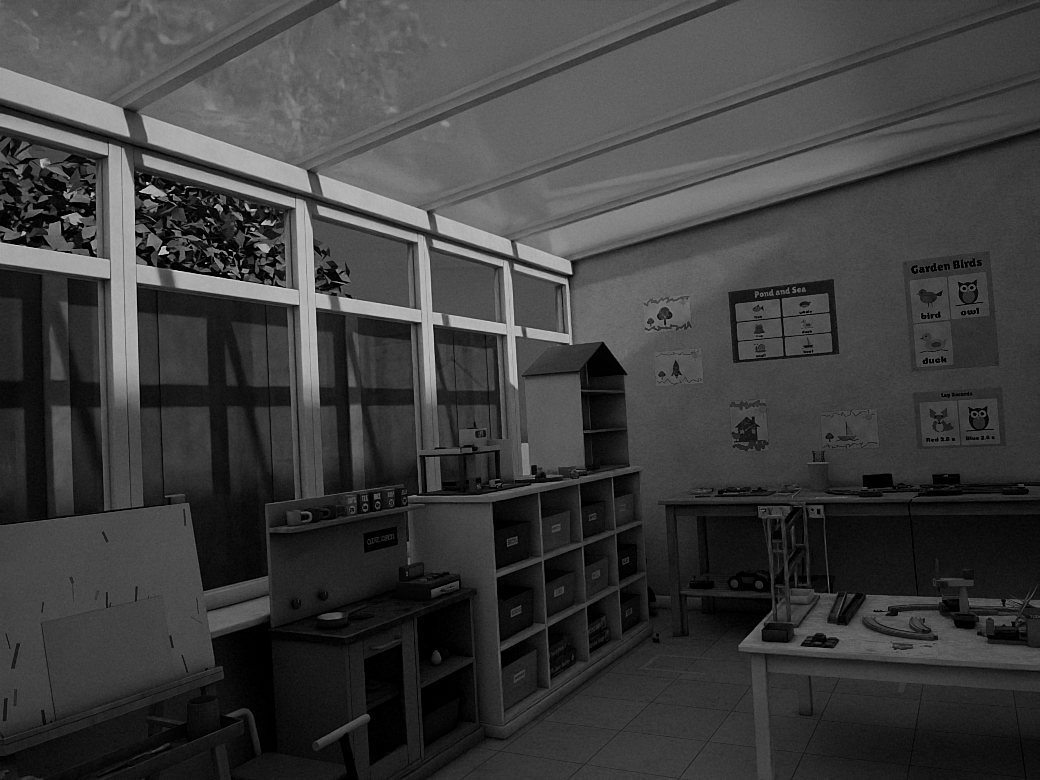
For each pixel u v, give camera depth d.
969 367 4.271
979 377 4.248
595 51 2.643
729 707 3.243
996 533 4.196
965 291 4.285
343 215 3.461
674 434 5.035
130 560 1.891
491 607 3.092
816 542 4.626
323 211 3.352
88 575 1.793
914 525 4.385
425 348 3.913
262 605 2.764
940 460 4.330
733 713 3.173
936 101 3.613
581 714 3.268
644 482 5.121
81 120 2.380
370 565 3.029
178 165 2.731
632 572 4.387
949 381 4.316
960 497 3.695
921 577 4.362
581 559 3.781
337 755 2.463
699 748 2.855
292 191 3.192
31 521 1.767
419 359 3.910
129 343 2.521
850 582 4.535
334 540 2.871
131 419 2.508
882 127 3.746
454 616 3.101
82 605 1.764
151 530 1.959
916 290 4.399
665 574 5.046
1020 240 4.165
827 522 4.600
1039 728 2.798
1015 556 4.151
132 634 1.846
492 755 2.902
